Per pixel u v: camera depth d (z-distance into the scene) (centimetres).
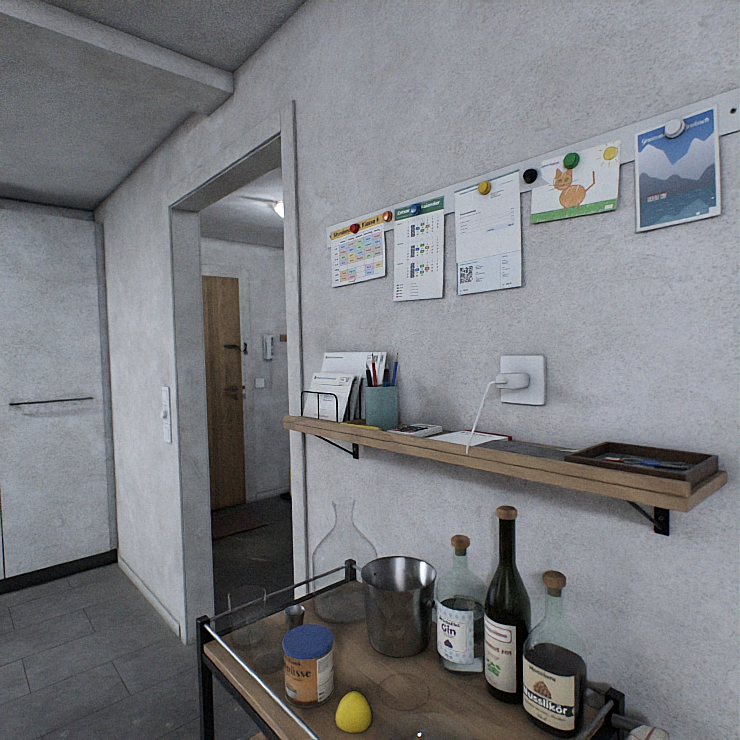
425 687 82.5
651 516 73.9
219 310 418.0
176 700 192.2
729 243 65.1
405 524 114.4
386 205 114.1
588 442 80.7
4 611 262.0
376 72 114.6
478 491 98.1
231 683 86.9
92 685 202.0
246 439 437.3
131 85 161.6
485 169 93.2
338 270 128.3
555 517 85.8
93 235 303.5
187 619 227.5
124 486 299.9
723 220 65.4
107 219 300.3
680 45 68.2
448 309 101.7
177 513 227.5
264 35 148.2
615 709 72.9
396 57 109.5
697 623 70.0
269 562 315.3
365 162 119.0
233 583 287.9
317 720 75.7
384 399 102.5
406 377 111.9
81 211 321.1
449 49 98.3
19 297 279.4
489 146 92.3
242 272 431.4
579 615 83.3
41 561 289.0
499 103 90.3
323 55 129.5
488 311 94.2
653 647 74.6
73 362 297.8
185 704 190.0
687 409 69.7
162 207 226.7
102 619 252.0
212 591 235.4
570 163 79.2
